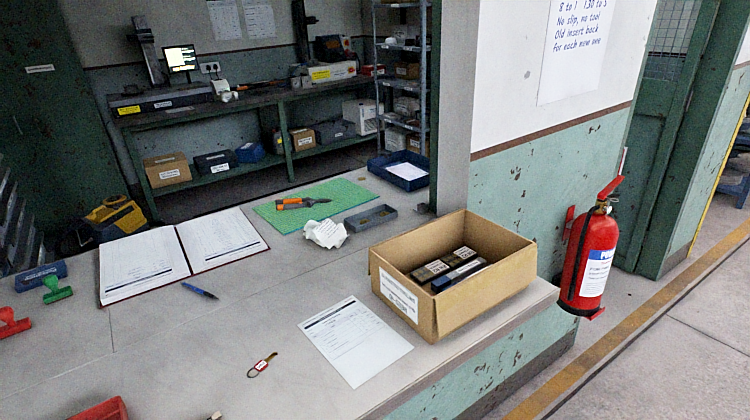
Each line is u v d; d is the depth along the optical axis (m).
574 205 1.434
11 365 0.804
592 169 1.420
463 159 1.051
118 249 1.141
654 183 2.175
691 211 2.259
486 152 1.057
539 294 0.897
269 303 0.924
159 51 3.563
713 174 2.235
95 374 0.771
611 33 1.178
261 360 0.774
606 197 1.324
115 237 2.900
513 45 0.966
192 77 3.786
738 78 1.902
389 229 1.187
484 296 0.803
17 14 2.635
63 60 2.849
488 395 1.632
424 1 3.161
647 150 2.173
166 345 0.827
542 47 1.028
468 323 0.831
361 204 1.342
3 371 0.791
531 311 0.868
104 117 3.515
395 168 1.590
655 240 2.300
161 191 3.460
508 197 1.191
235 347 0.811
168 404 0.702
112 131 3.586
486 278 0.793
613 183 1.330
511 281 0.842
